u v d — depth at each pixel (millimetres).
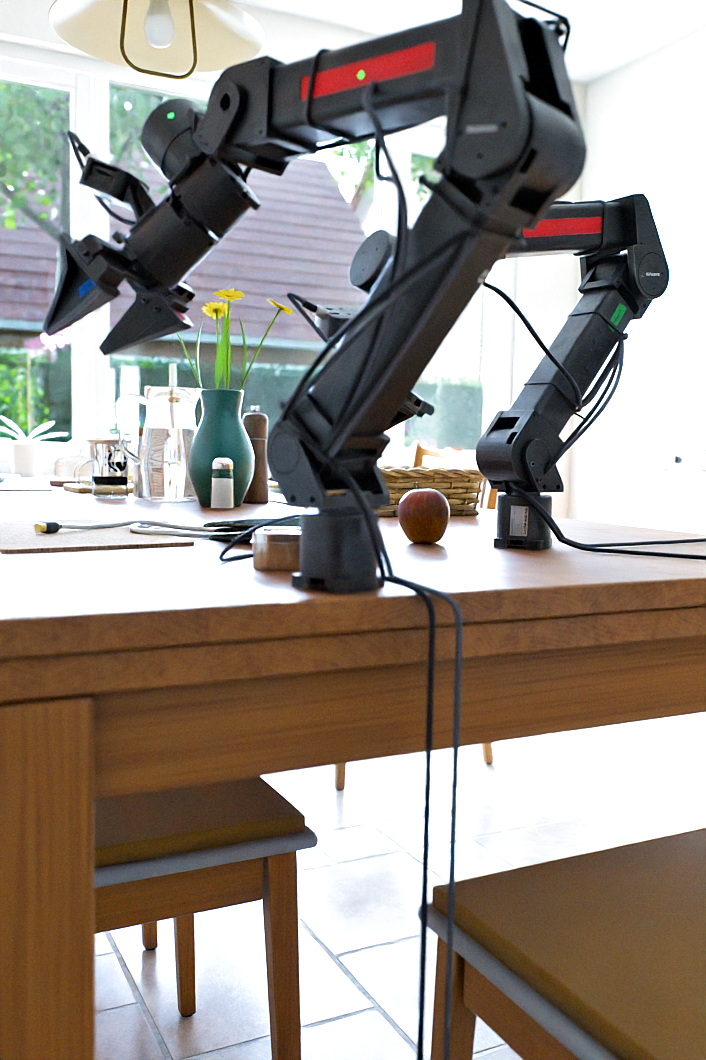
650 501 3762
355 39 4157
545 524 1075
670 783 2565
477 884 912
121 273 784
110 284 785
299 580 745
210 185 795
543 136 601
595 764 2708
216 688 685
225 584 760
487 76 596
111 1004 1507
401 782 2531
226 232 827
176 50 1986
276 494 2049
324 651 704
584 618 810
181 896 1025
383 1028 1459
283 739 712
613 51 4320
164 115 822
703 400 4096
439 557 978
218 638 662
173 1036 1429
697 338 4117
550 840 2174
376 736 747
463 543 1126
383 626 719
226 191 797
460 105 609
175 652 653
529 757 2758
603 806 2389
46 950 632
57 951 636
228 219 813
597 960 780
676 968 770
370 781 2534
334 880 1953
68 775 629
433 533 1099
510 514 1074
